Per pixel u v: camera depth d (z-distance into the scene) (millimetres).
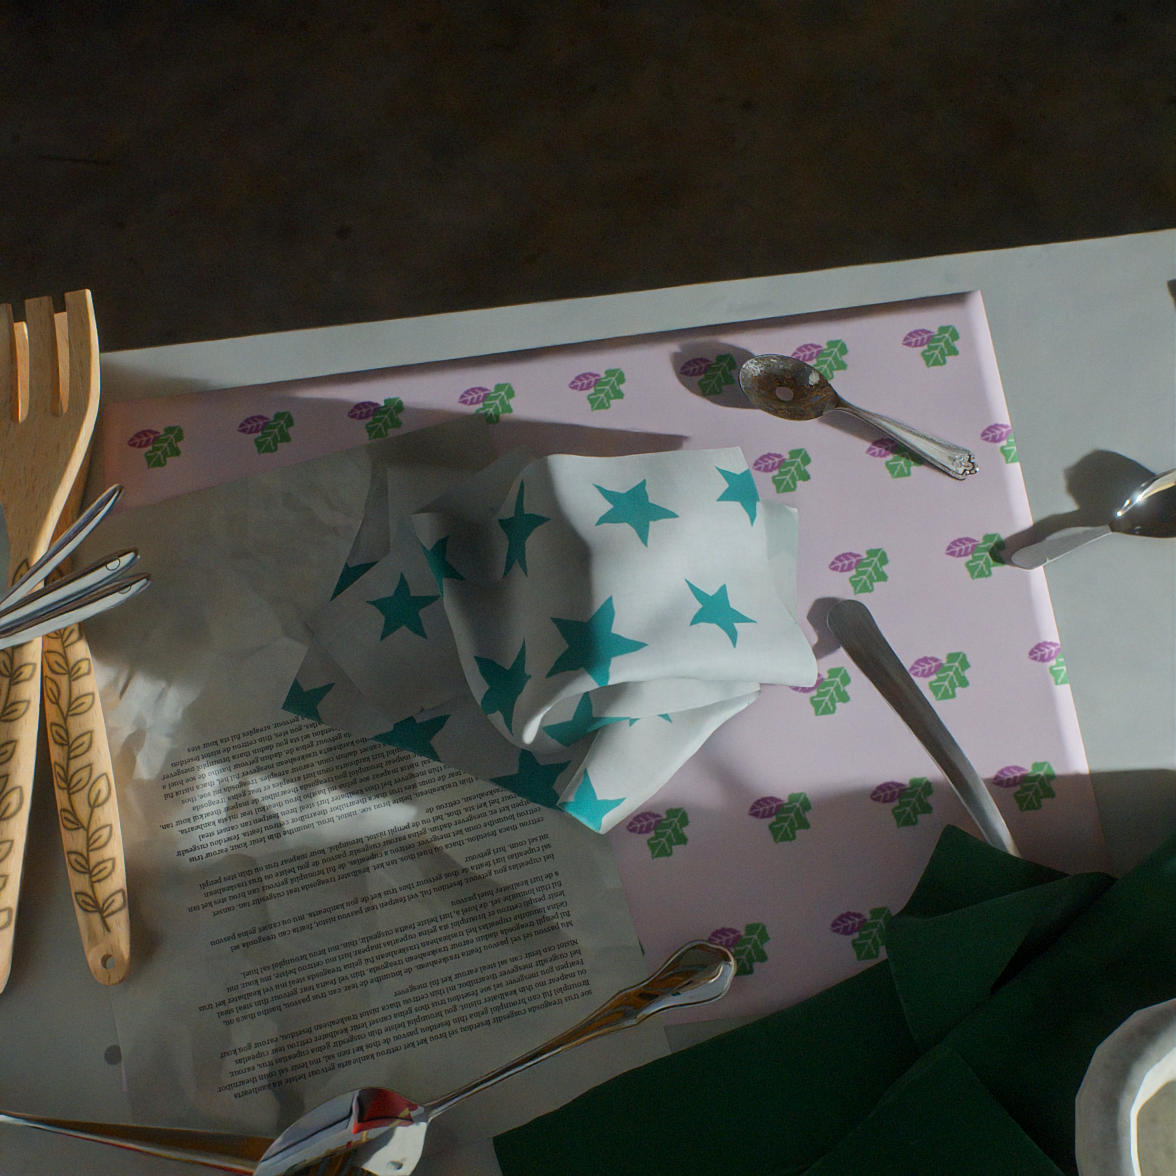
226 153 1522
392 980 537
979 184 1468
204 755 566
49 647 570
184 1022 537
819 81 1512
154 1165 522
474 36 1549
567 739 536
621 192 1485
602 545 531
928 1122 501
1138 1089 444
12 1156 526
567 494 544
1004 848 519
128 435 607
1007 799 546
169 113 1540
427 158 1508
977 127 1487
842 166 1482
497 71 1535
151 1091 530
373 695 563
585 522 538
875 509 582
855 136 1491
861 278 612
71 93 1553
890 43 1521
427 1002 534
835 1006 518
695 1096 515
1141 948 508
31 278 1490
